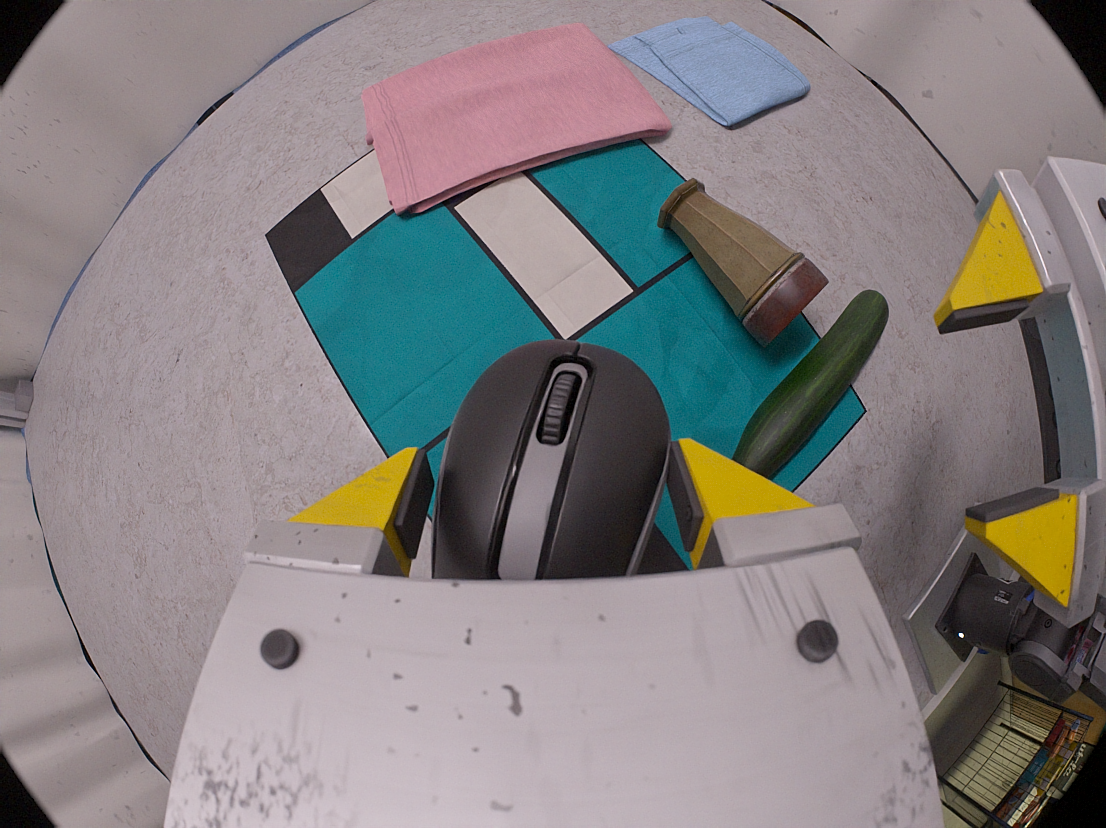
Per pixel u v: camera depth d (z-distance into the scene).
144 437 0.276
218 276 0.289
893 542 0.251
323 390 0.274
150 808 0.160
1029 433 0.252
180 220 0.301
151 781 0.203
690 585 0.052
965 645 0.219
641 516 0.092
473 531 0.089
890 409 0.262
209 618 0.258
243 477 0.270
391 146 0.288
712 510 0.078
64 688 0.170
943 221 0.280
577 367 0.107
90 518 0.270
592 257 0.279
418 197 0.274
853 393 0.264
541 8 0.317
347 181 0.293
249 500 0.268
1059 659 0.077
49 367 0.295
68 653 0.219
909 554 0.249
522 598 0.052
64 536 0.268
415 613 0.050
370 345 0.276
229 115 0.317
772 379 0.267
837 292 0.273
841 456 0.260
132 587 0.261
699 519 0.081
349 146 0.298
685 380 0.268
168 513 0.268
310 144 0.301
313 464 0.269
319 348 0.278
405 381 0.273
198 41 0.214
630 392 0.101
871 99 0.300
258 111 0.314
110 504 0.271
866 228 0.279
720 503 0.080
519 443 0.093
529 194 0.285
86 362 0.290
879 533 0.253
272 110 0.312
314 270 0.284
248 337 0.281
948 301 0.056
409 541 0.086
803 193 0.283
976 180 0.266
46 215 0.187
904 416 0.261
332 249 0.286
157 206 0.307
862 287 0.273
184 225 0.299
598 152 0.289
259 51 0.302
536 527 0.087
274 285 0.285
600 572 0.086
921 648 0.228
